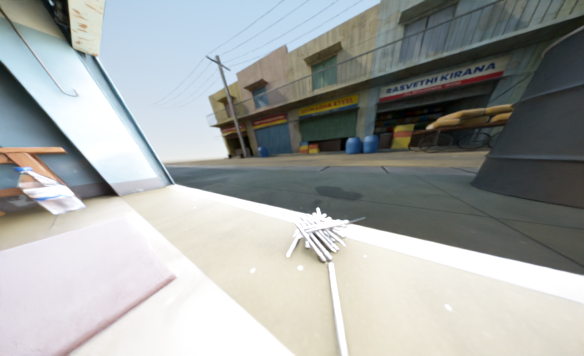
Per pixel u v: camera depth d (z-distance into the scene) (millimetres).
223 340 152
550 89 398
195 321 171
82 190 825
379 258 250
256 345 146
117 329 167
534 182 436
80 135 687
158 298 202
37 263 286
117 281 229
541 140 416
